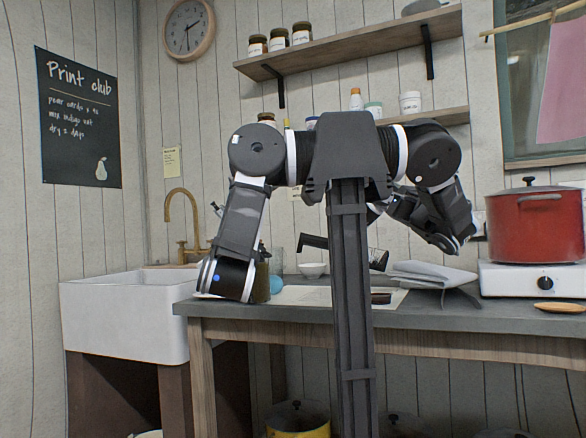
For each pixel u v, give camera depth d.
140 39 2.006
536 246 0.920
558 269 0.888
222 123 1.796
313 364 1.621
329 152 0.638
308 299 1.075
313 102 1.606
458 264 1.381
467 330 0.808
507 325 0.776
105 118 1.795
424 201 0.760
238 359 1.544
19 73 1.452
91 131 1.721
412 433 1.125
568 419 1.256
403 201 0.903
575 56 1.192
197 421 1.147
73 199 1.626
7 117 1.402
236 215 0.615
